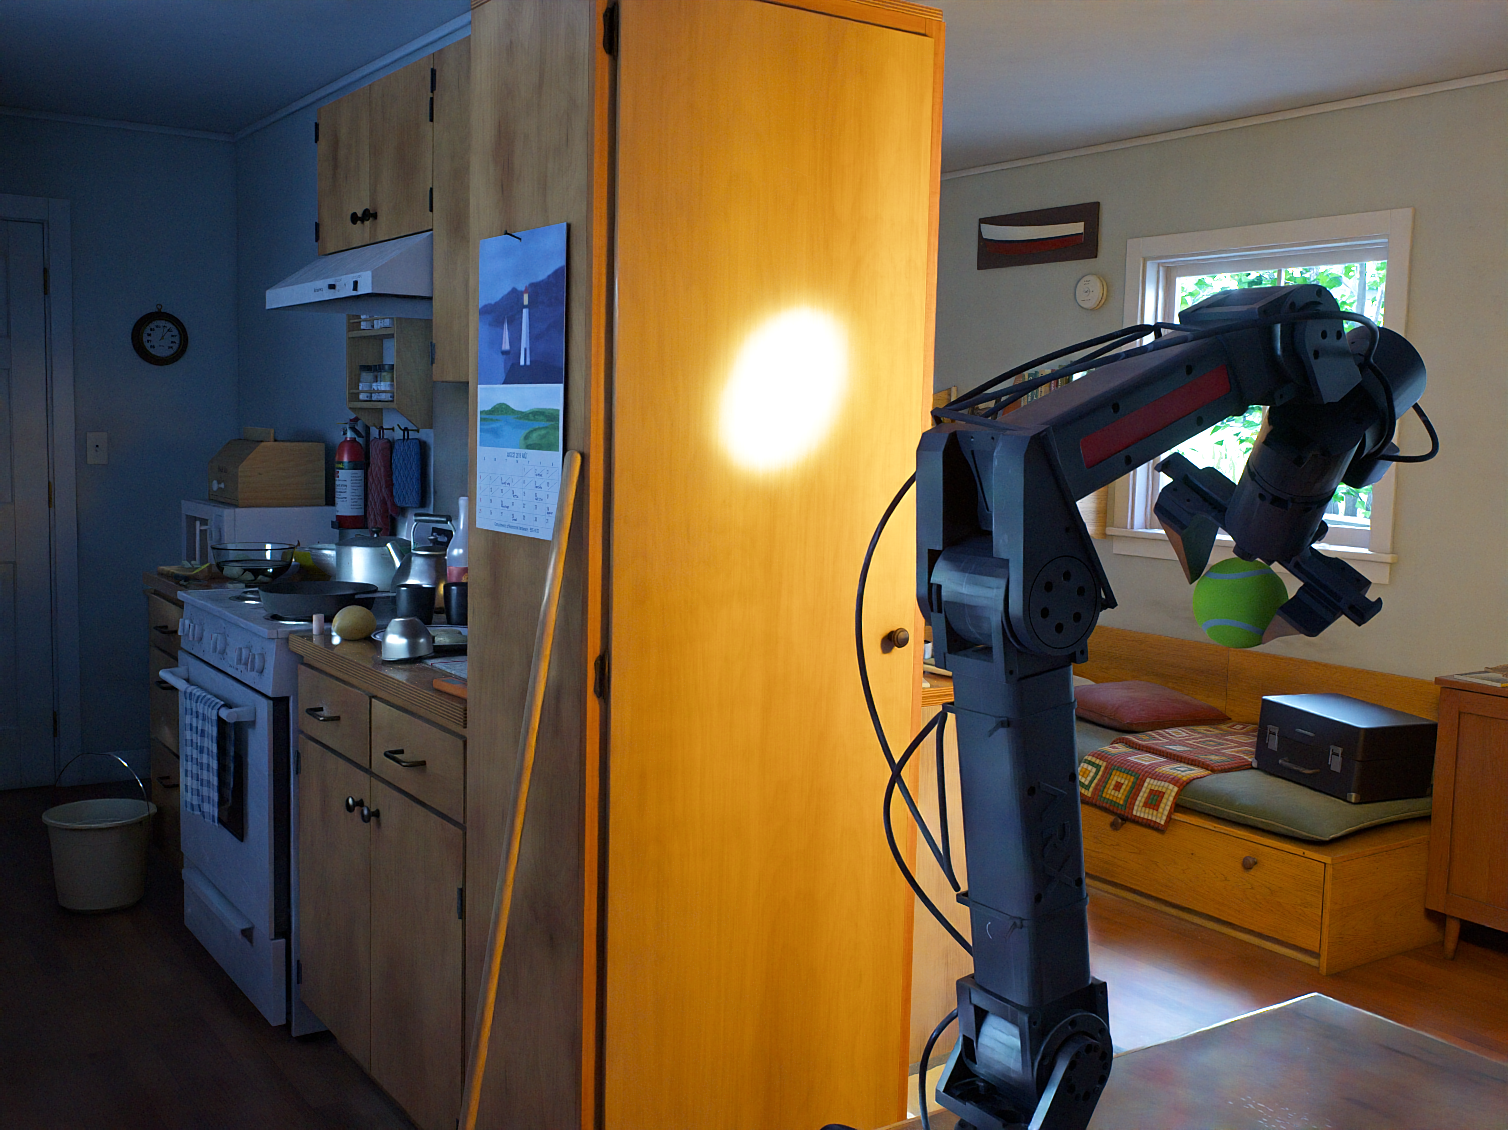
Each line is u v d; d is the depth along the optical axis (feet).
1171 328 2.867
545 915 7.094
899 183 7.327
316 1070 10.311
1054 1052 2.688
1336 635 15.199
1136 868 14.218
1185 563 3.496
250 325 17.990
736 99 6.765
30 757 17.590
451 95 10.244
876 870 7.659
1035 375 17.764
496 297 7.227
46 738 17.668
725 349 6.857
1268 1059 3.673
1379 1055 3.713
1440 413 14.191
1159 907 14.171
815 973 7.499
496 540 7.404
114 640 17.988
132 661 18.125
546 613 6.630
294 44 13.648
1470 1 11.436
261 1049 10.628
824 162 7.067
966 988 2.791
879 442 7.408
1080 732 15.780
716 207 6.760
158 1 12.304
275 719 10.366
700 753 6.989
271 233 17.174
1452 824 12.832
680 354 6.727
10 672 17.409
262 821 10.478
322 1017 10.093
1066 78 14.270
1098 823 14.598
